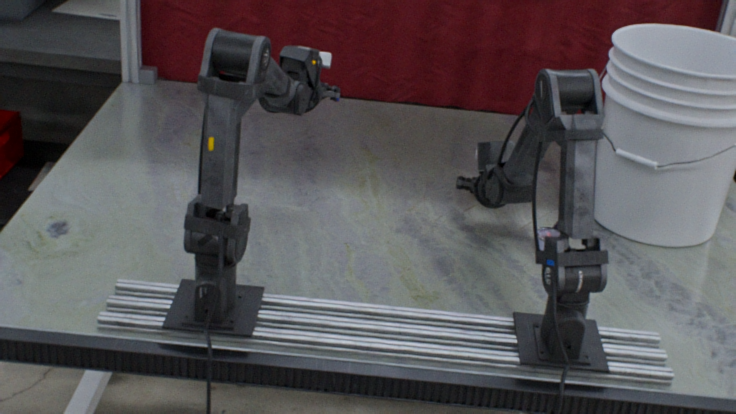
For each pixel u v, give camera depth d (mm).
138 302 1526
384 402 2644
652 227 1872
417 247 1802
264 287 1588
